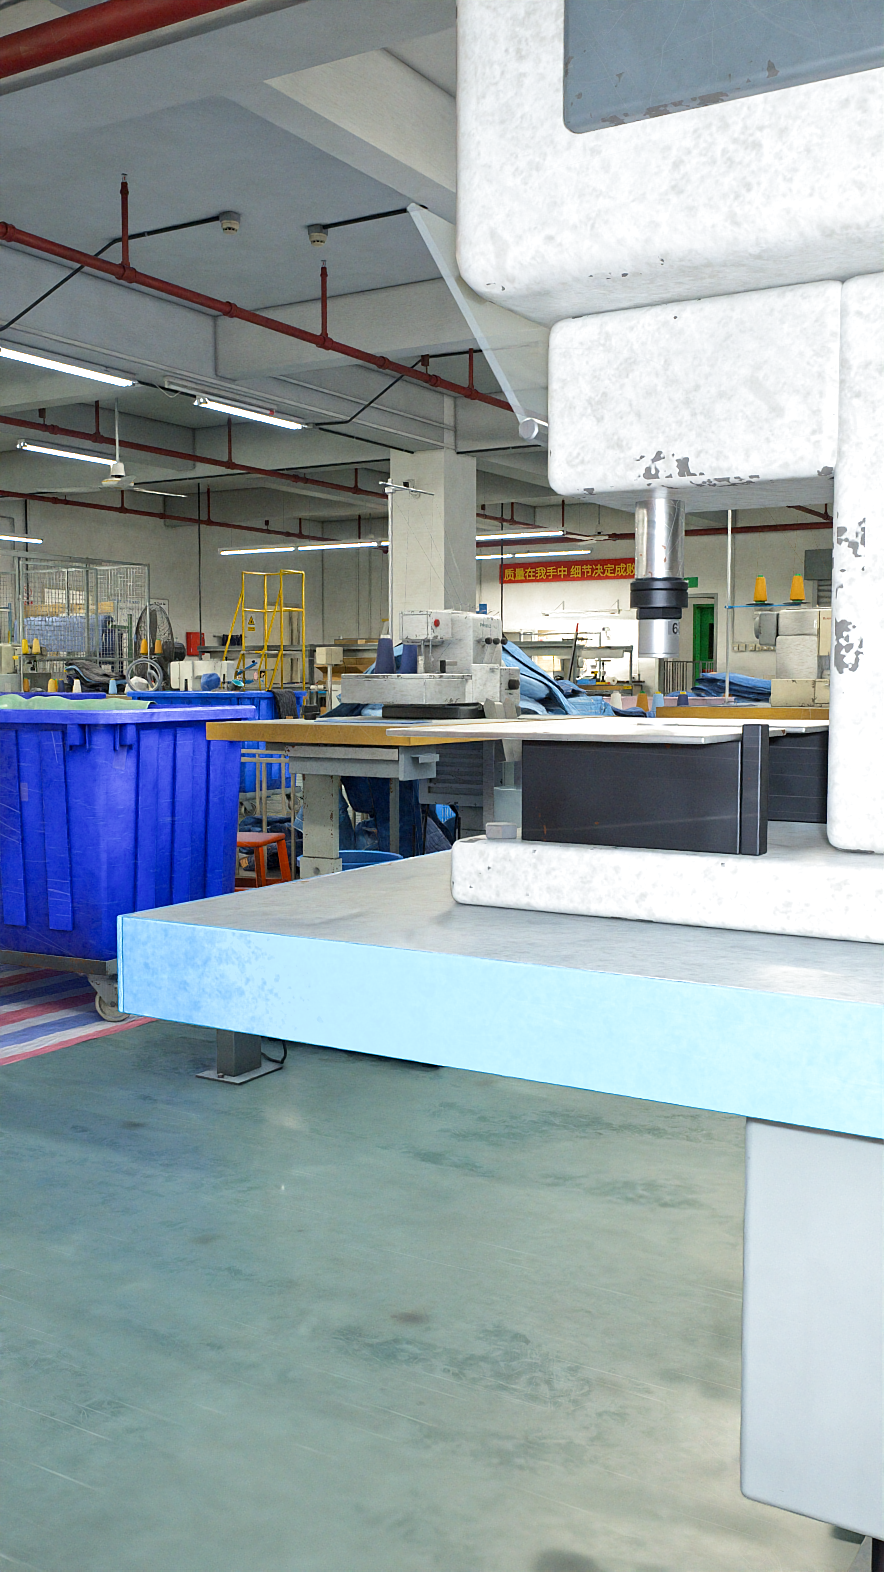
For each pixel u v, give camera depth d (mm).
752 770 539
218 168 7284
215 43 4742
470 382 10175
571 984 465
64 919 3500
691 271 532
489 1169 2463
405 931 535
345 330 9675
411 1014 499
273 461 14314
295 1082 2995
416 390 12609
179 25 4721
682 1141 2614
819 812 664
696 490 590
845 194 483
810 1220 454
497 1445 1575
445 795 3786
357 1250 2113
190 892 3765
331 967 516
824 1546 1392
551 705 4409
